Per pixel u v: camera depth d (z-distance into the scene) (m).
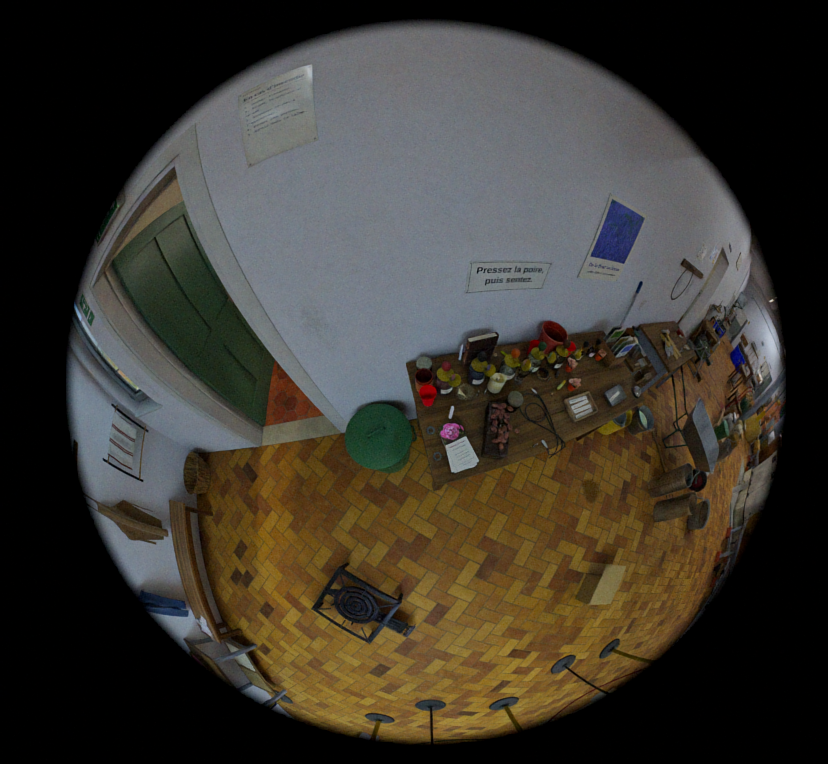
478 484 1.627
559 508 1.473
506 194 0.539
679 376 2.151
